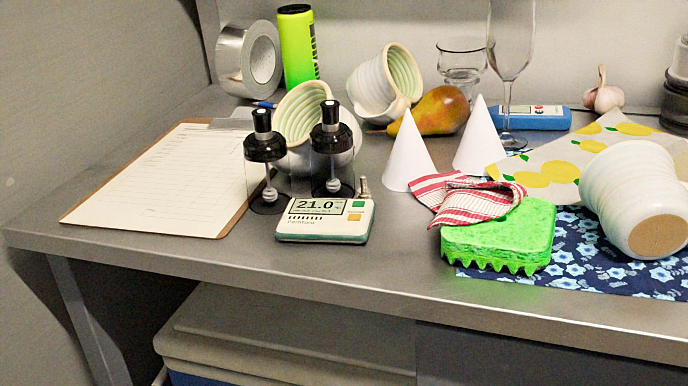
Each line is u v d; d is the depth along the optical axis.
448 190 0.734
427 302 0.583
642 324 0.527
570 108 0.922
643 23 0.878
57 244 0.740
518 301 0.566
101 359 0.887
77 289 0.825
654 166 0.589
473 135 0.765
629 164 0.597
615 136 0.833
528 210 0.638
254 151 0.692
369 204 0.697
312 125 0.828
